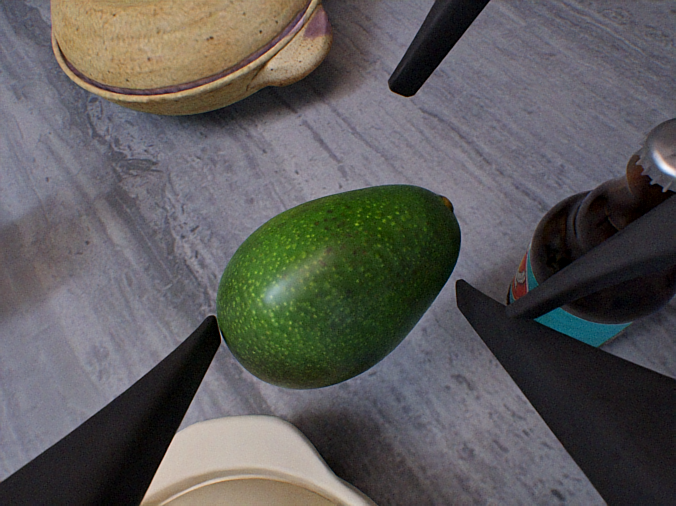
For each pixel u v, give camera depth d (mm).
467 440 308
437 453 307
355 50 468
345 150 420
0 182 471
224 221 409
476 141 402
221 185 426
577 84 409
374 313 154
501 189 379
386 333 160
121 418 113
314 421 328
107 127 479
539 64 425
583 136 387
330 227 156
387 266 155
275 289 151
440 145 406
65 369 375
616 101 396
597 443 87
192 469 253
